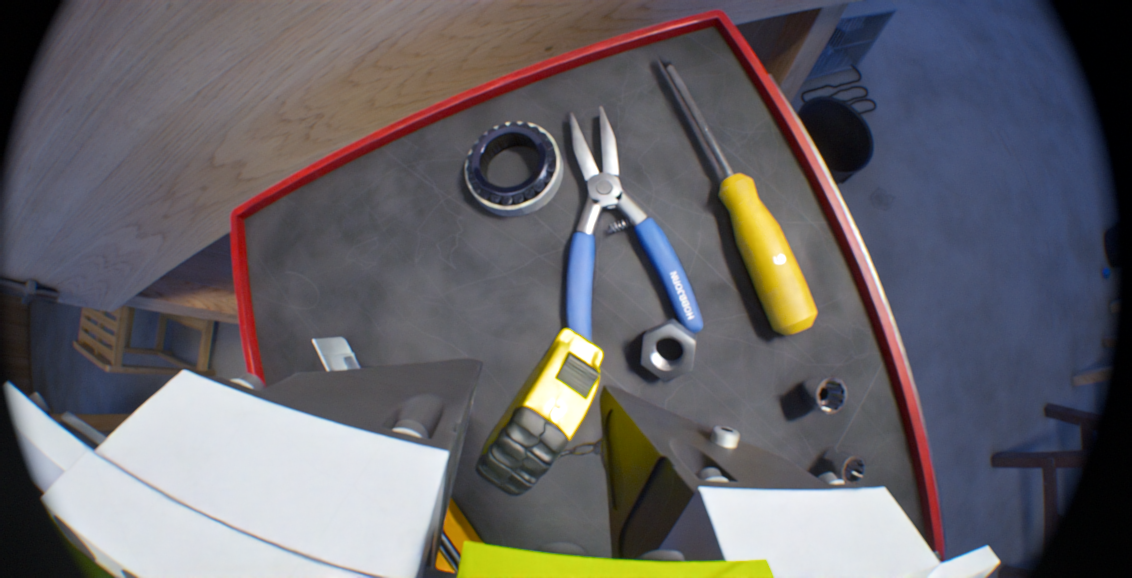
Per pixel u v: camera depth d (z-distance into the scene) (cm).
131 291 51.6
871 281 23.6
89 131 24.2
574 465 24.9
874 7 94.6
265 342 29.6
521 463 9.1
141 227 40.4
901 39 126.5
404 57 37.3
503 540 24.4
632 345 25.9
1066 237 99.4
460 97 30.1
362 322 28.7
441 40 37.0
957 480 93.8
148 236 42.7
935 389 102.1
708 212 26.9
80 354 156.0
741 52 28.2
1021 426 91.5
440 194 29.8
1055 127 107.7
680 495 6.0
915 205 114.3
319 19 29.0
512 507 24.8
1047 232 102.0
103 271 43.0
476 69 42.7
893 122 120.8
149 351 129.8
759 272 23.8
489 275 28.1
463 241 28.8
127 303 57.0
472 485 25.4
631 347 25.9
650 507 7.0
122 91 23.5
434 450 5.1
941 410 100.2
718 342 25.2
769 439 23.6
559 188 28.6
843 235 24.7
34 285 33.5
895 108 121.6
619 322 26.3
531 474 9.2
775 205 26.4
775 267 23.0
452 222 29.2
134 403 141.7
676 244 26.8
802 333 24.6
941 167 115.0
